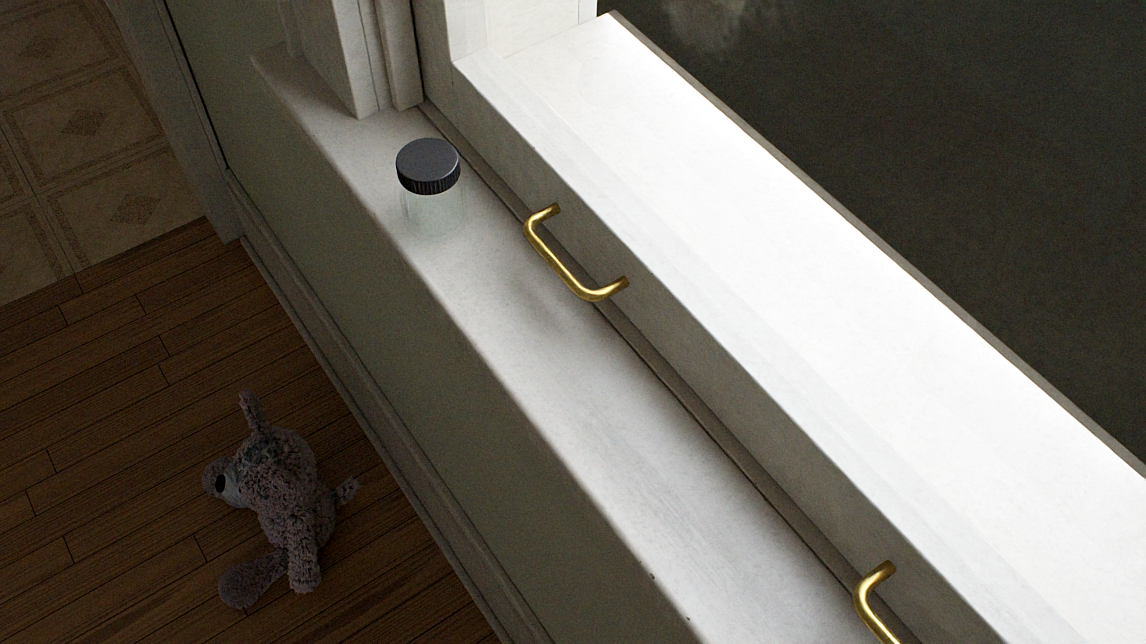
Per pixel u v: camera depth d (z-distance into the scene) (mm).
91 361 1745
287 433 1393
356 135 790
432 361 1088
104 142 2075
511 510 1104
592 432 628
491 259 713
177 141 1726
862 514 535
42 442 1648
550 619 1210
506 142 716
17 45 2265
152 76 1575
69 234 1922
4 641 1451
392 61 764
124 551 1534
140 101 2151
